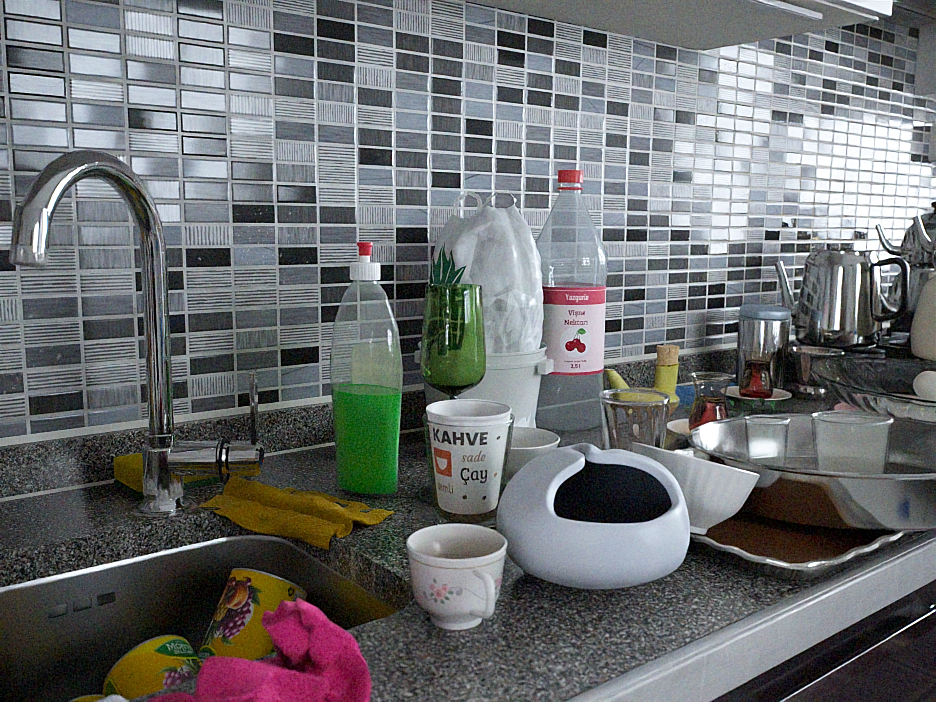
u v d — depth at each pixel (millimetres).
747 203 1640
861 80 1839
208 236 1000
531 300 1072
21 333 890
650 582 695
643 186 1452
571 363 1178
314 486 937
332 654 500
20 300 886
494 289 1057
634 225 1450
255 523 846
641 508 748
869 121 1880
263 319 1055
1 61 850
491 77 1227
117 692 694
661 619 630
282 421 1065
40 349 903
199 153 982
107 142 919
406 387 1196
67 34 883
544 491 648
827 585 691
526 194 1293
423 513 854
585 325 1174
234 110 1001
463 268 1077
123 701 432
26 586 762
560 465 675
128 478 898
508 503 682
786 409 1354
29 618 766
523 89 1266
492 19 1215
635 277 1467
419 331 1202
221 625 787
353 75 1091
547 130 1304
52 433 918
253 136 1019
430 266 1200
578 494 766
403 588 699
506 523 662
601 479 761
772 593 677
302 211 1070
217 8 975
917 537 804
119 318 949
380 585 727
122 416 963
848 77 1806
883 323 2027
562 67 1308
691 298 1569
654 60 1432
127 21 917
